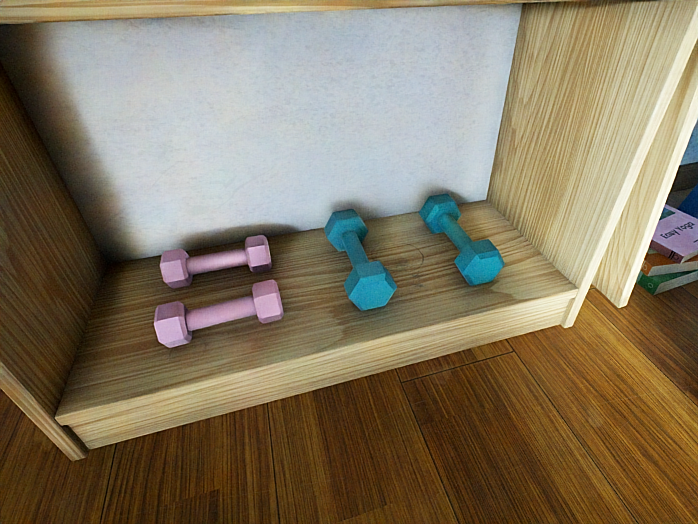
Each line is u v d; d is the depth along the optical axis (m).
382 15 0.587
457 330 0.613
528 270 0.670
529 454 0.519
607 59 0.510
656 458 0.515
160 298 0.617
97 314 0.590
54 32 0.489
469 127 0.740
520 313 0.638
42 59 0.501
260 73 0.583
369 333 0.562
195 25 0.527
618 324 0.695
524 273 0.664
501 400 0.580
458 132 0.739
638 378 0.609
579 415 0.561
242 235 0.729
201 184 0.652
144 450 0.523
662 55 0.442
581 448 0.525
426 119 0.705
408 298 0.617
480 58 0.670
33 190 0.509
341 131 0.671
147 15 0.275
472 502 0.474
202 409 0.542
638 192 0.604
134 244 0.677
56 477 0.496
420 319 0.583
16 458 0.514
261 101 0.606
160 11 0.276
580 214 0.602
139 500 0.476
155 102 0.565
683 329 0.686
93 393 0.487
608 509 0.468
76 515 0.463
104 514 0.464
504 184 0.780
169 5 0.276
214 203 0.678
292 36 0.568
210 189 0.661
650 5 0.445
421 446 0.527
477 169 0.802
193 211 0.675
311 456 0.517
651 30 0.449
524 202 0.729
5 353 0.406
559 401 0.579
